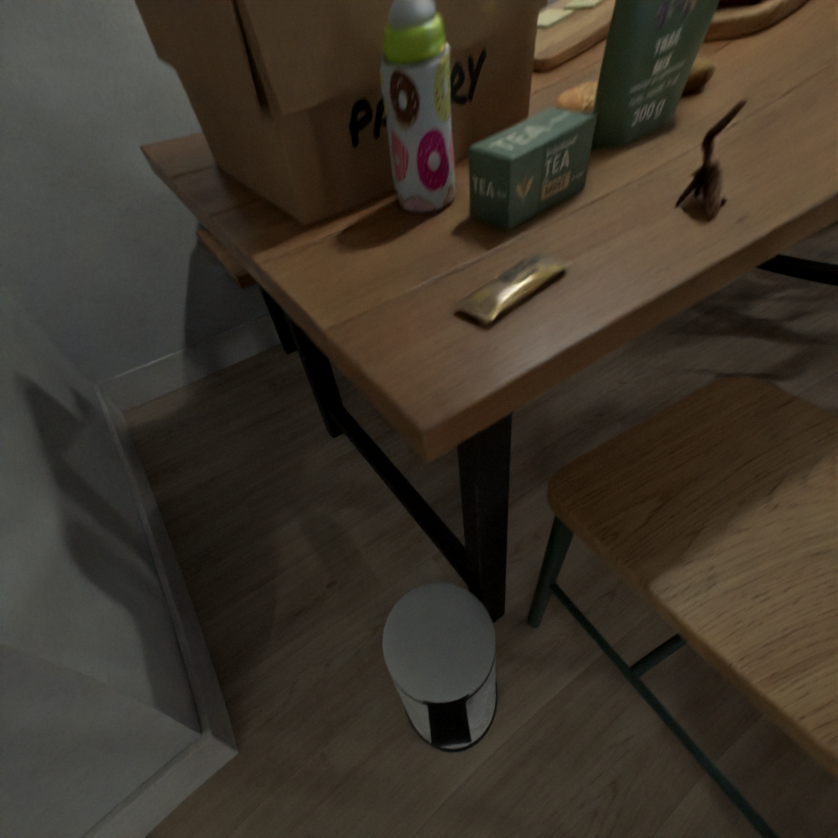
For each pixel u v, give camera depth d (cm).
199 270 150.3
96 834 79.7
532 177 56.0
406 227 61.7
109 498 103.4
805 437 69.5
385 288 52.7
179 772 83.8
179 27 63.1
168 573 107.2
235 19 51.7
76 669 60.5
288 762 90.4
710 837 80.9
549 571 82.0
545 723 89.5
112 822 80.2
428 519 105.0
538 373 42.3
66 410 112.0
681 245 51.1
